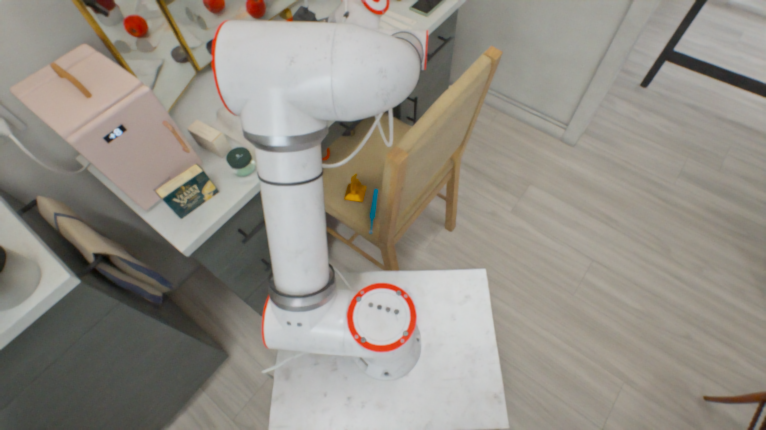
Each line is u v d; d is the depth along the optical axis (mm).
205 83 1175
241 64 455
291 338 664
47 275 732
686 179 1844
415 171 965
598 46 1547
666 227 1727
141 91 787
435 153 1028
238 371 1496
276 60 450
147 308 1042
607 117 2047
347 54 444
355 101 469
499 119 2067
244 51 453
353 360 824
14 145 931
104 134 769
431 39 1365
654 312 1548
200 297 1647
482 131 2031
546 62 1735
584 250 1687
